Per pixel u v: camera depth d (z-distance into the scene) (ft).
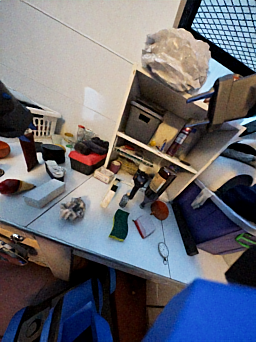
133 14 1.331
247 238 0.985
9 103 0.604
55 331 0.812
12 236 0.892
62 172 1.197
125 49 1.521
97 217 1.074
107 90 1.821
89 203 1.181
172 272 0.932
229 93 0.574
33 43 1.618
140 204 1.521
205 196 1.308
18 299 1.666
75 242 0.801
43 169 1.308
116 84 1.755
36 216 0.831
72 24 1.458
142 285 2.571
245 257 0.456
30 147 1.083
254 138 1.736
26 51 1.686
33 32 1.548
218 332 0.166
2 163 1.107
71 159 1.440
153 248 1.055
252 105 0.557
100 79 1.750
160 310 1.896
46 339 0.785
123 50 1.530
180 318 0.194
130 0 1.274
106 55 1.574
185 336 0.167
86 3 1.335
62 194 1.120
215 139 1.540
